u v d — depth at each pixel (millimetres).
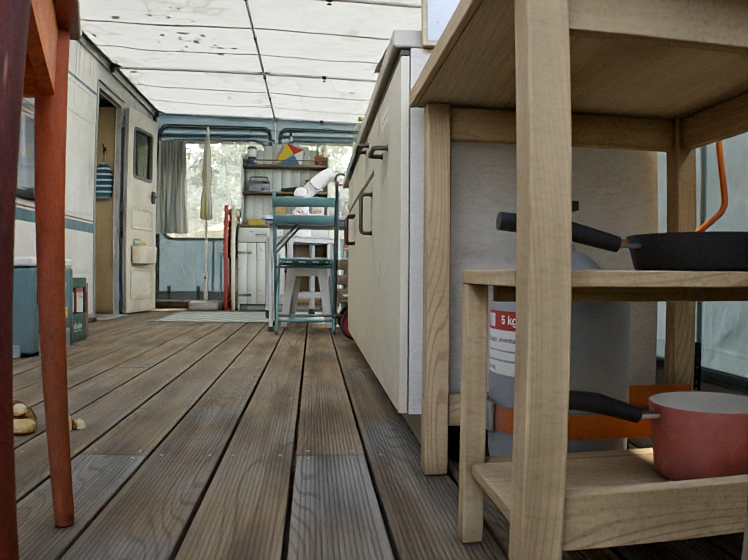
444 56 904
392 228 1350
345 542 864
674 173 1216
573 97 1101
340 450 1333
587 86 1032
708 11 634
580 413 933
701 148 1385
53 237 858
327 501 1027
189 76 5168
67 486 873
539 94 605
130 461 1215
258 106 6037
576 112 1205
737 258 698
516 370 641
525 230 618
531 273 607
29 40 640
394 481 1135
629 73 952
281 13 3788
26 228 3529
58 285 865
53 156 854
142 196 5655
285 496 1050
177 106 6182
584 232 767
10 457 410
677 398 854
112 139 5392
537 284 607
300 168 6470
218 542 855
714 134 1094
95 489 1044
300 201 3811
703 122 1128
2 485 402
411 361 1234
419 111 1229
